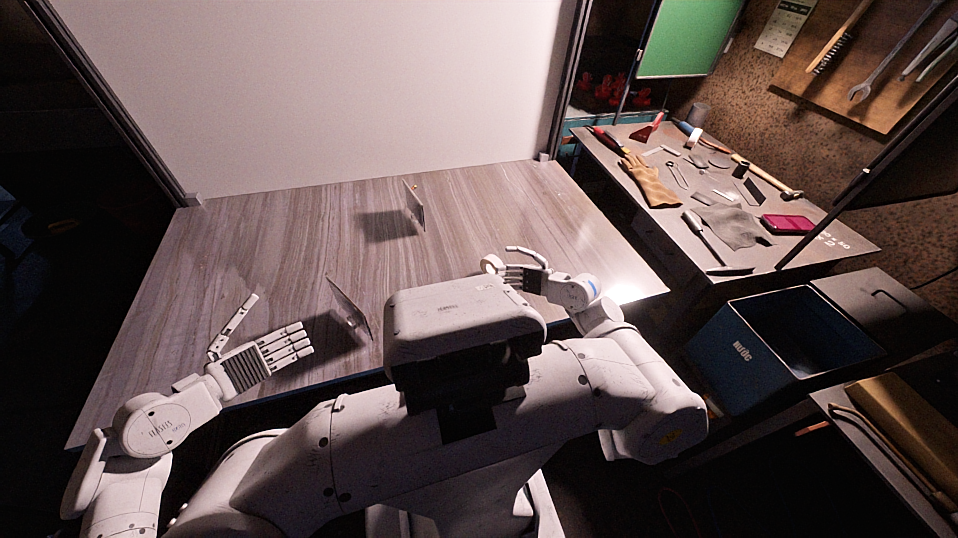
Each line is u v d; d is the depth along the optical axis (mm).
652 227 1242
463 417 319
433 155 1442
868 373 1049
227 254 1088
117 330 1641
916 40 1011
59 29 836
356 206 1293
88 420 733
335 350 878
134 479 490
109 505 454
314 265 1075
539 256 909
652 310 1491
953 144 787
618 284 1089
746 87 1516
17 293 1755
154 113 1043
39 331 1615
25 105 1692
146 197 2135
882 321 941
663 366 400
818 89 1256
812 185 1329
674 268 1167
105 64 933
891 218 1128
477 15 1126
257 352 651
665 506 1266
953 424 732
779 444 1441
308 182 1354
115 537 432
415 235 1198
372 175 1419
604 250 1197
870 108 1129
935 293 1057
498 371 289
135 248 2014
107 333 1627
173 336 880
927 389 786
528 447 328
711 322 1024
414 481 300
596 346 390
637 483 1313
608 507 1254
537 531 560
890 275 1151
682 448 415
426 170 1483
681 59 1510
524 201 1374
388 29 1077
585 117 1723
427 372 280
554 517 922
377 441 293
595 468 1341
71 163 2018
